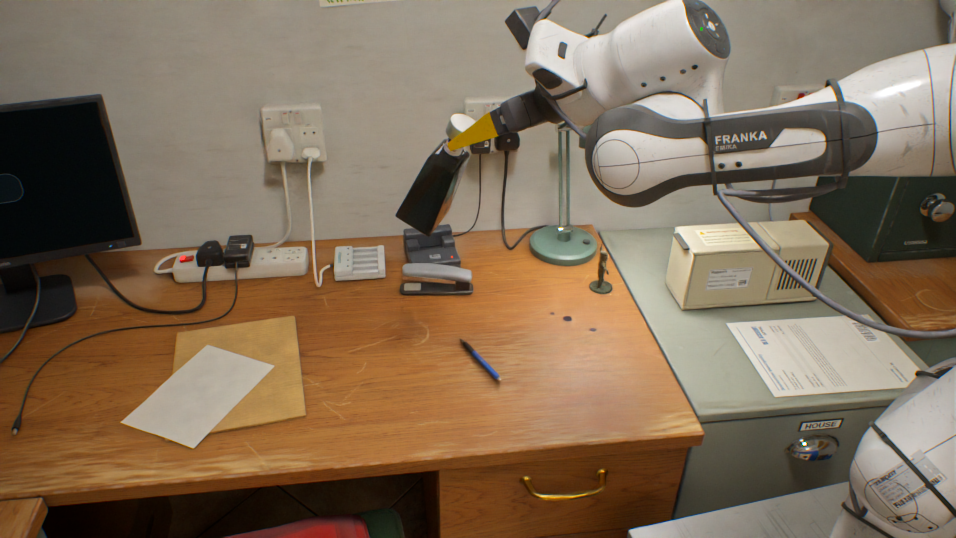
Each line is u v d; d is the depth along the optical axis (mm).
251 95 1457
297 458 1102
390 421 1169
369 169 1579
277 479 1087
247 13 1371
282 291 1471
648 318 1438
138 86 1420
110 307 1421
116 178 1338
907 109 582
